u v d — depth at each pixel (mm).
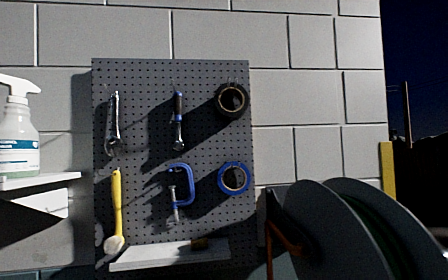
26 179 344
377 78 617
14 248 479
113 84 498
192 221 508
